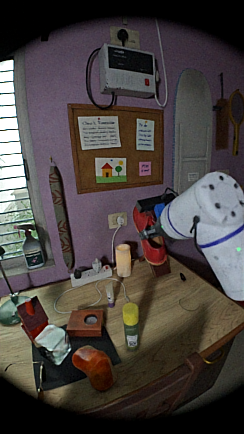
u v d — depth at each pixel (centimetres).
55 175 78.9
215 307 68.1
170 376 30.4
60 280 98.0
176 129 97.5
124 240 109.1
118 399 39.6
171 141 104.1
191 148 105.5
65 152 81.3
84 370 46.8
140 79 76.6
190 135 102.7
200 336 56.6
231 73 109.7
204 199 28.1
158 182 106.1
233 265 29.1
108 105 81.8
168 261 102.2
